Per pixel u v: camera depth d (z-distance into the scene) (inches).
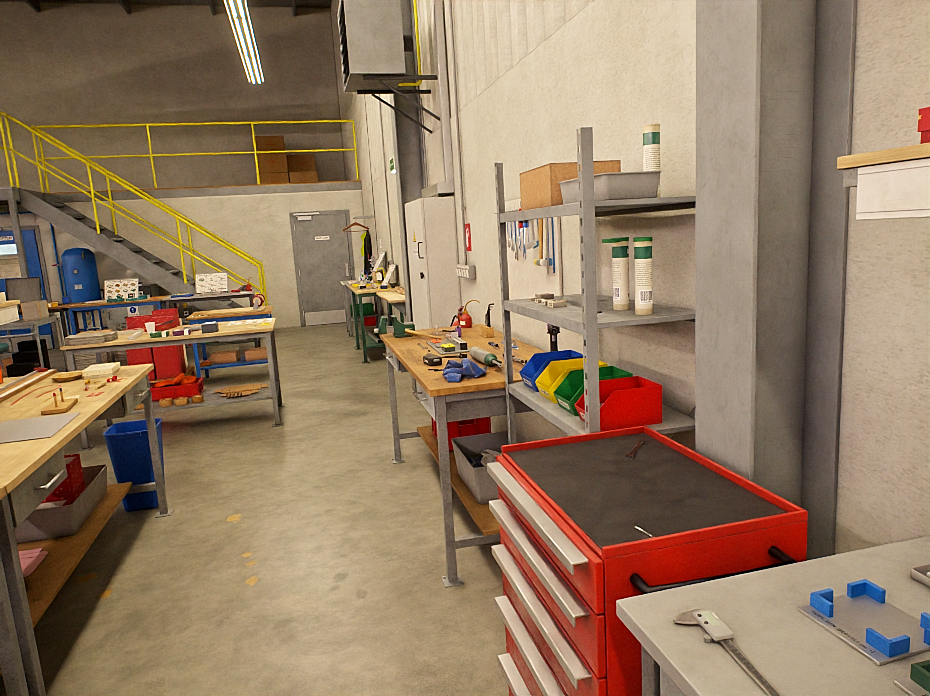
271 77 577.82
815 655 37.45
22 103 535.22
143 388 143.08
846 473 61.85
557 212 80.19
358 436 204.43
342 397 256.49
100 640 104.54
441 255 203.77
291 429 216.64
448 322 207.66
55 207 426.61
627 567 47.90
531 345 146.11
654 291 92.43
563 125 117.09
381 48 192.99
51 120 542.06
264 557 128.97
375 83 206.22
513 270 150.64
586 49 105.32
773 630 39.93
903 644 36.81
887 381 56.40
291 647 99.70
